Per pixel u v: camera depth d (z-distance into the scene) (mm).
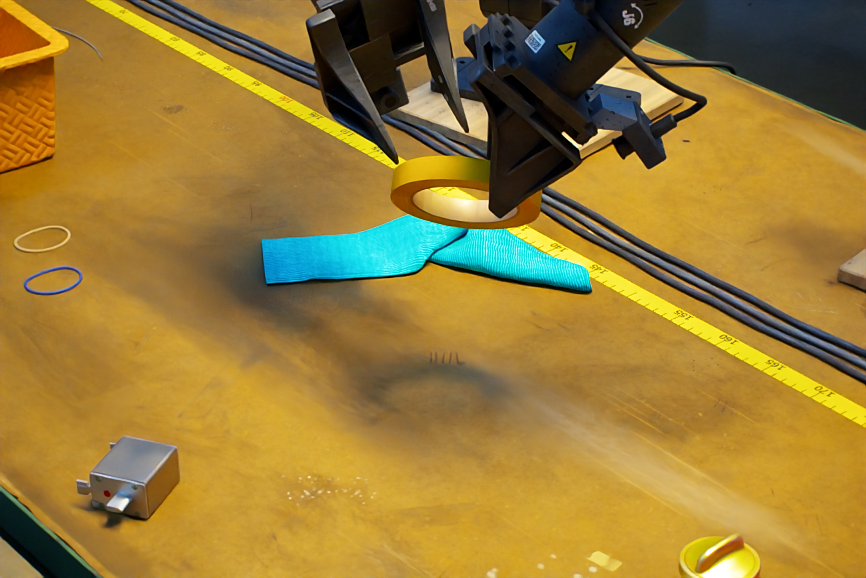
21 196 1892
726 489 1481
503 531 1443
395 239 1790
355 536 1441
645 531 1440
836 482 1486
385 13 1562
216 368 1632
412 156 1949
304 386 1608
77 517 1465
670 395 1588
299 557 1421
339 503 1474
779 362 1626
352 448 1534
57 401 1595
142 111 2045
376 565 1412
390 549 1427
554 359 1635
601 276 1747
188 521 1459
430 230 1783
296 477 1503
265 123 2016
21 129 1919
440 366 1629
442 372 1622
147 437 1551
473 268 1751
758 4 4558
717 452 1521
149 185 1907
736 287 1716
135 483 1448
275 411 1578
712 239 1800
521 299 1717
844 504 1463
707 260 1768
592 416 1565
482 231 1760
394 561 1415
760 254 1776
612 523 1449
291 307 1712
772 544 1425
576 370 1621
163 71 2127
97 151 1969
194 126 2013
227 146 1974
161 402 1591
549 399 1586
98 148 1975
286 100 2060
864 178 1895
